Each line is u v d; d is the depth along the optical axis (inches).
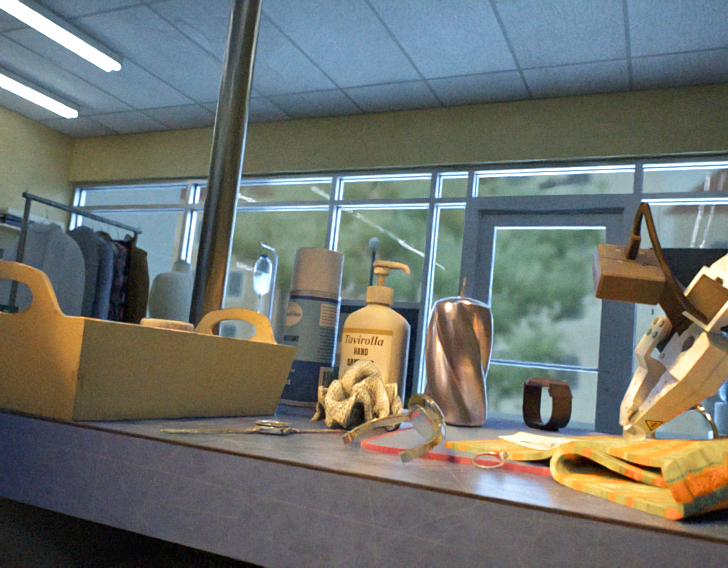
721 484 11.45
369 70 159.99
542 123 165.16
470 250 170.78
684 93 151.92
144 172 221.04
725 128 147.09
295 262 31.17
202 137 212.47
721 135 147.22
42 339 16.82
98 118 214.10
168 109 199.72
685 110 151.25
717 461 11.69
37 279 16.89
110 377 17.10
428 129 178.42
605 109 159.04
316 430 19.24
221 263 28.98
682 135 150.70
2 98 204.50
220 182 29.22
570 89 159.41
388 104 179.36
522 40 138.87
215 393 20.95
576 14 127.12
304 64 160.31
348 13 135.07
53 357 16.62
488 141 170.54
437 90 167.46
